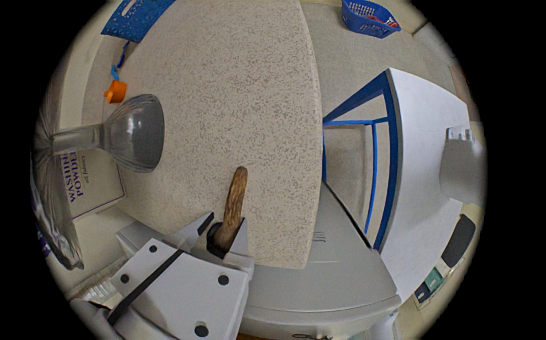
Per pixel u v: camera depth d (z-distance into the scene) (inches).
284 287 6.19
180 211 6.50
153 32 4.15
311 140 4.07
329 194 19.91
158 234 10.66
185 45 4.11
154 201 7.13
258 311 4.69
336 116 18.15
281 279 6.82
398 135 5.42
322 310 4.17
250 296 5.68
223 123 4.67
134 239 8.96
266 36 3.37
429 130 3.86
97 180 5.54
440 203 4.15
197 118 4.89
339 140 34.14
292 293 5.68
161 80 4.91
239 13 3.13
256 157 4.68
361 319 2.82
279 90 3.91
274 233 5.26
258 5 2.81
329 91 31.21
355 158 33.92
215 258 8.71
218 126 4.75
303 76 3.57
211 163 5.20
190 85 4.61
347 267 6.63
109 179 6.76
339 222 12.20
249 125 4.46
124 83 5.58
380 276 4.76
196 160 5.37
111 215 10.85
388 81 4.68
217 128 4.78
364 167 33.63
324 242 9.68
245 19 3.22
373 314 2.62
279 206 4.91
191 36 3.91
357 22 15.17
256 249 5.74
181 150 5.47
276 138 4.34
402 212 5.90
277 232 5.22
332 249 8.71
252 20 3.19
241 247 3.56
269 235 5.35
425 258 5.15
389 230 6.53
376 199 34.36
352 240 9.15
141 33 3.87
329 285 5.68
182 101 4.88
